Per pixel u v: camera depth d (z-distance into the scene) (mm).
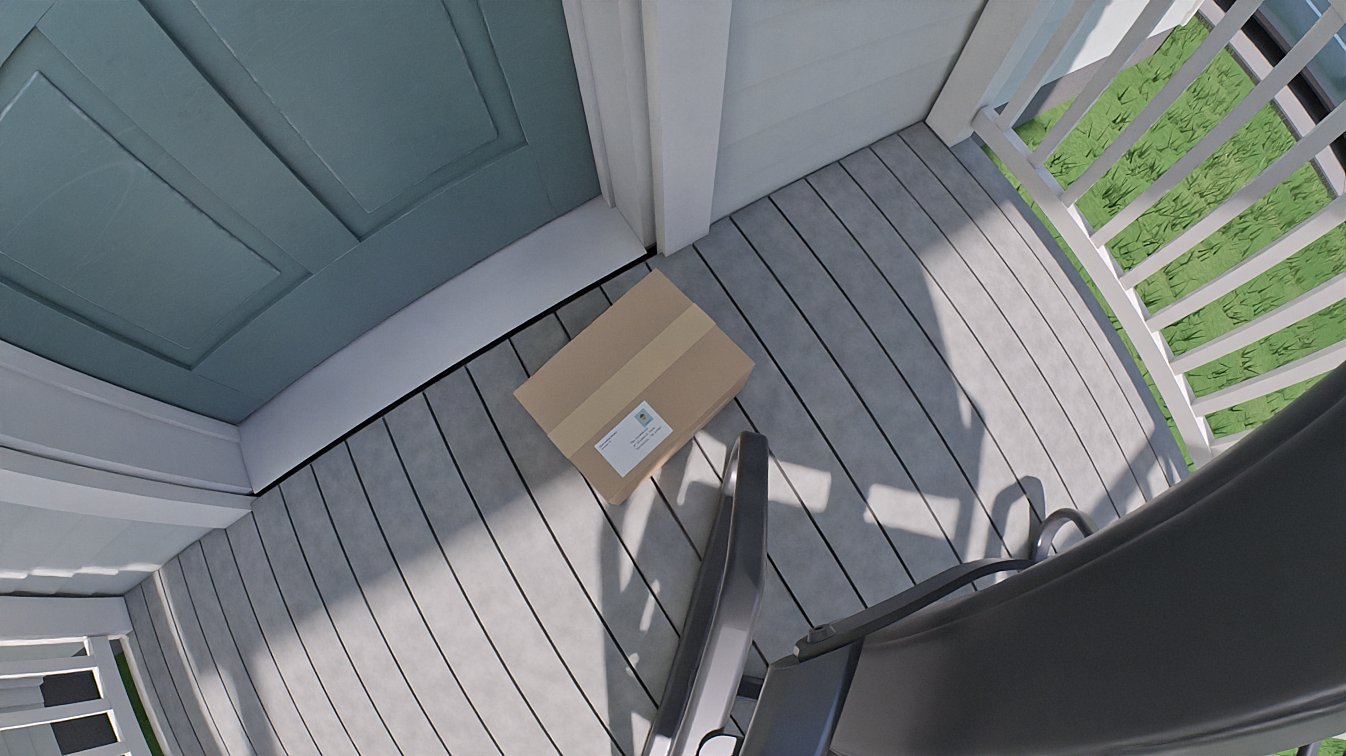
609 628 847
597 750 782
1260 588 64
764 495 653
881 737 214
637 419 784
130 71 326
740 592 506
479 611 861
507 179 877
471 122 727
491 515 910
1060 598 142
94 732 1015
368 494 928
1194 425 745
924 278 1001
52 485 447
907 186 1066
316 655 836
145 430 679
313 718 796
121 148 388
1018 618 160
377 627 855
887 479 895
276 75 469
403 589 875
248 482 930
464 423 960
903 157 1089
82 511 535
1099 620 119
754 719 227
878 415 928
